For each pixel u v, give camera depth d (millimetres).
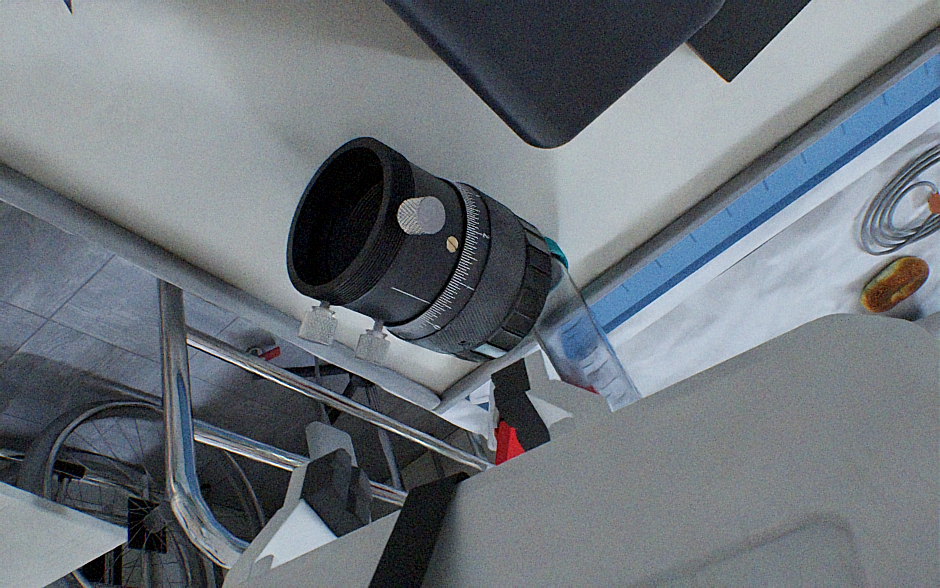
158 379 1650
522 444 172
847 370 110
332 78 255
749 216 834
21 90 224
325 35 243
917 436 94
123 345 1543
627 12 199
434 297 258
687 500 105
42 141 238
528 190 324
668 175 346
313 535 177
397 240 237
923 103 789
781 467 102
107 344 1527
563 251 361
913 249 1016
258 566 160
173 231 279
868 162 839
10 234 1274
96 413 1509
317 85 255
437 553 123
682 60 299
